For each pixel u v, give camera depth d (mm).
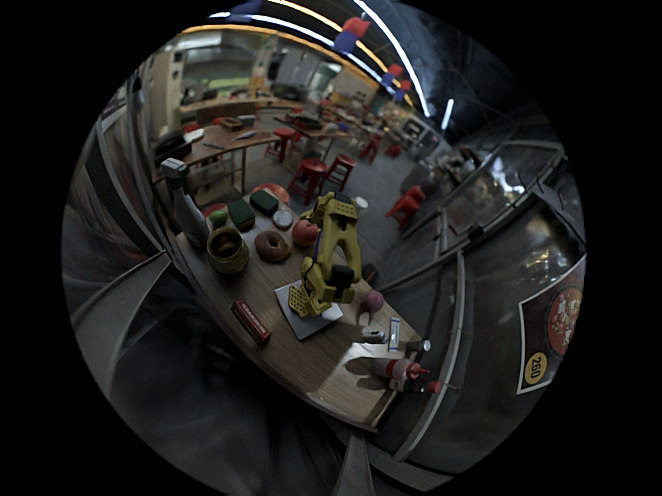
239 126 911
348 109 5463
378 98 5260
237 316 316
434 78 1240
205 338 818
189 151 627
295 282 415
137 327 266
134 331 232
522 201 294
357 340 407
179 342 543
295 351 338
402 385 296
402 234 2301
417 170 2642
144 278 142
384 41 783
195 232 294
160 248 326
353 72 3290
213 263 304
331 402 289
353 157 3155
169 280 867
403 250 1915
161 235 334
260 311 357
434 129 4753
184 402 215
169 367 306
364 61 2184
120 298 60
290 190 1839
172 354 398
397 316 498
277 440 550
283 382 251
